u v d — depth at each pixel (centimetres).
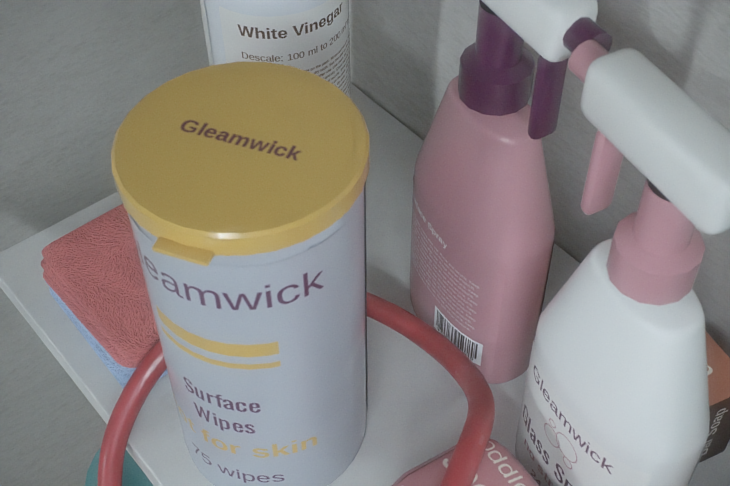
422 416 58.5
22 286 64.8
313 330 45.2
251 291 41.9
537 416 50.7
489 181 49.9
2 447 97.9
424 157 54.4
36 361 94.0
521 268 52.3
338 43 60.9
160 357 56.5
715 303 58.3
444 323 59.0
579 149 61.1
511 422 58.2
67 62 77.4
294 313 43.7
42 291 64.6
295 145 42.4
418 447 57.1
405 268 65.8
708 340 54.3
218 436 50.7
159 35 81.5
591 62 39.8
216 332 44.1
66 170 83.3
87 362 61.0
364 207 45.6
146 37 80.8
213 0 57.8
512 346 57.2
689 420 43.4
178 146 42.4
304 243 41.0
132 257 60.6
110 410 58.8
